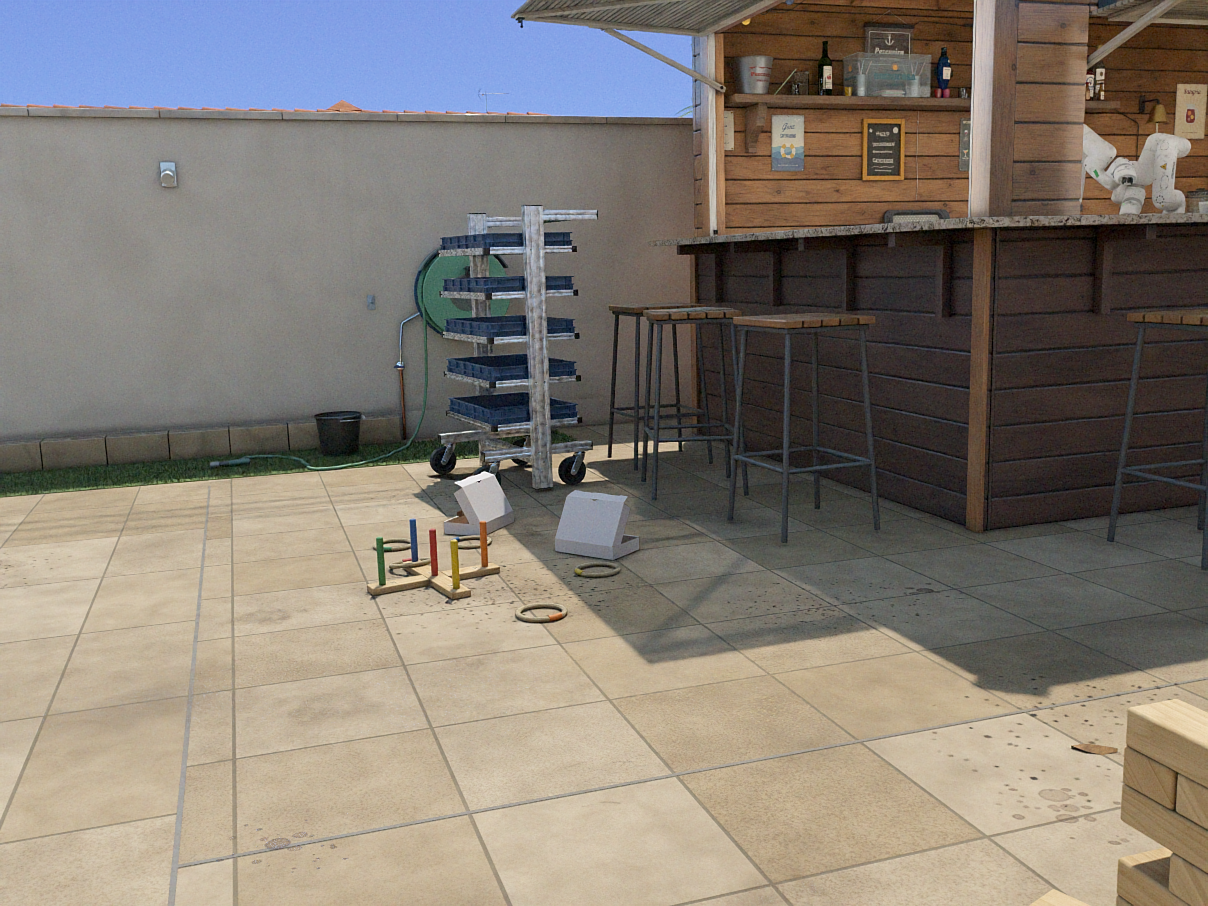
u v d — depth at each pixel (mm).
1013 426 3869
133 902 1747
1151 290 3967
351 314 6128
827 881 1748
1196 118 6943
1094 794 2003
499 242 4590
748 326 3916
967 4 6321
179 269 5815
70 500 4878
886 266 4306
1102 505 4044
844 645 2797
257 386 6028
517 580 3451
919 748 2206
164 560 3814
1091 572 3365
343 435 5765
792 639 2851
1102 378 3957
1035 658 2673
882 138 6271
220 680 2681
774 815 1958
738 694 2503
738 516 4218
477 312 5219
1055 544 3694
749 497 4546
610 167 6468
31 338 5644
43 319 5649
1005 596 3156
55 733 2399
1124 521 3976
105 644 2966
